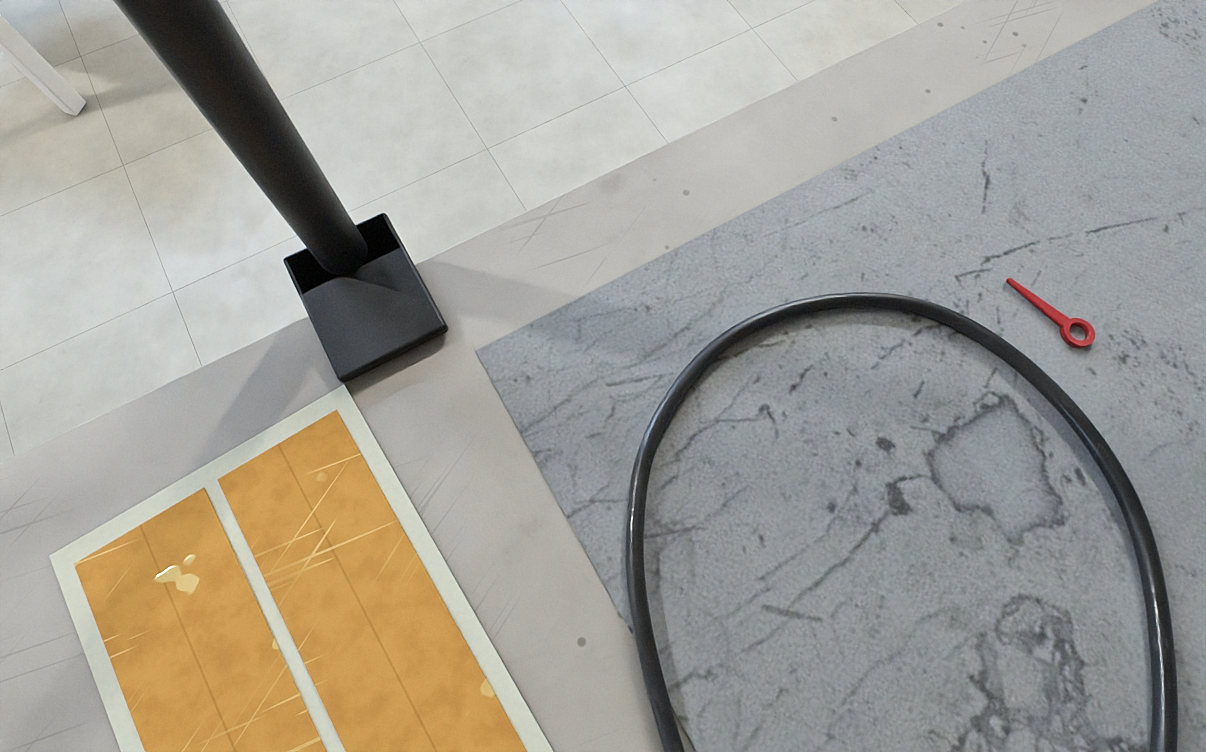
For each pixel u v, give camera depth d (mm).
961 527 253
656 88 1279
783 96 327
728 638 239
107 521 254
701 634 239
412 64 1299
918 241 297
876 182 308
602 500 256
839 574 247
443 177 1206
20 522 254
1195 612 242
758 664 236
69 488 258
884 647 238
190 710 229
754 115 323
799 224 300
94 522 254
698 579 246
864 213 302
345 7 1352
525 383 273
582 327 282
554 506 256
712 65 1300
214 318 1106
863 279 290
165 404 270
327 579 245
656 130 1244
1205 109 324
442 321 276
